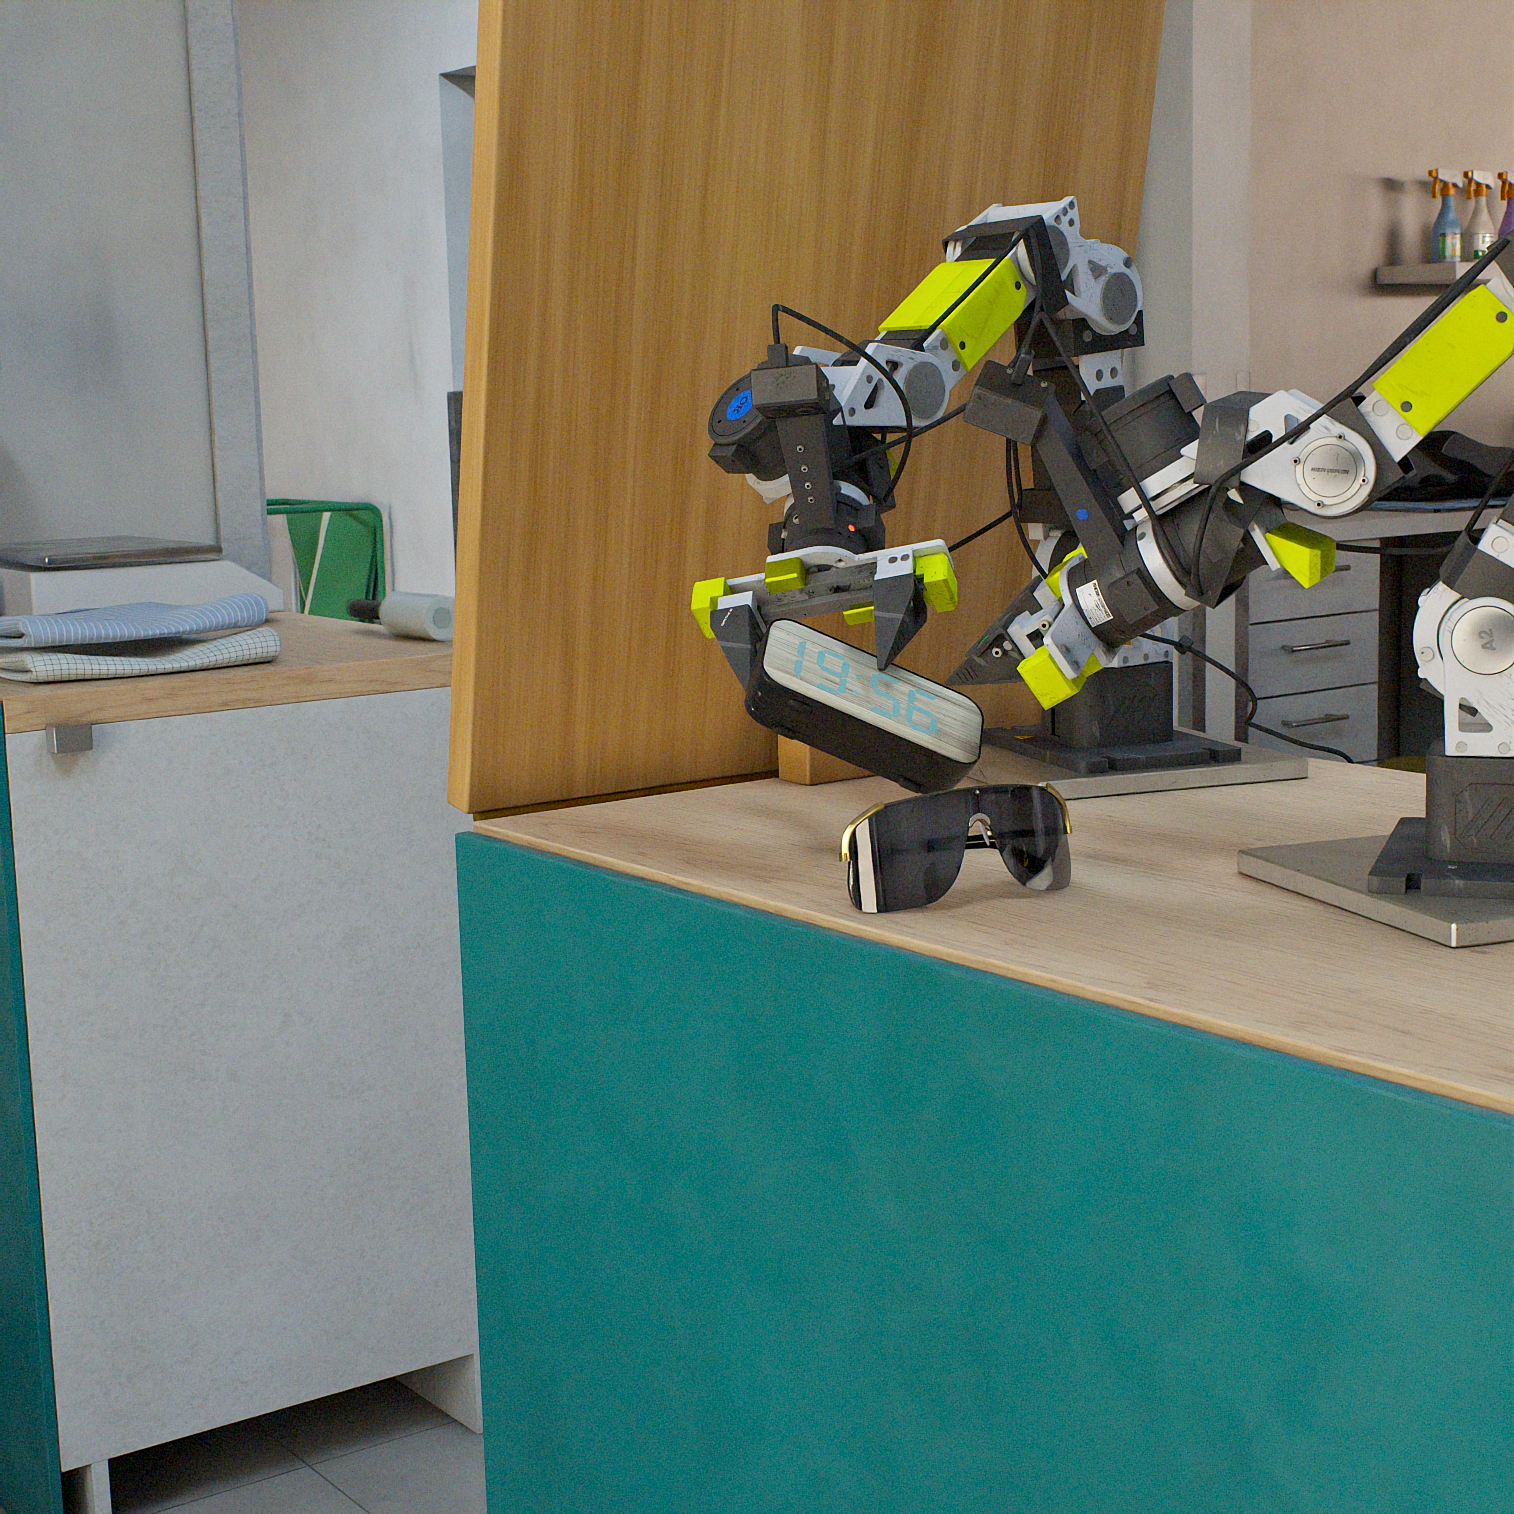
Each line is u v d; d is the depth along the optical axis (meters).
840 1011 1.308
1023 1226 1.204
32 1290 2.507
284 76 7.319
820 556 1.524
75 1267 2.525
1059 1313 1.190
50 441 3.373
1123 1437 1.162
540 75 1.550
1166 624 1.764
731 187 1.659
